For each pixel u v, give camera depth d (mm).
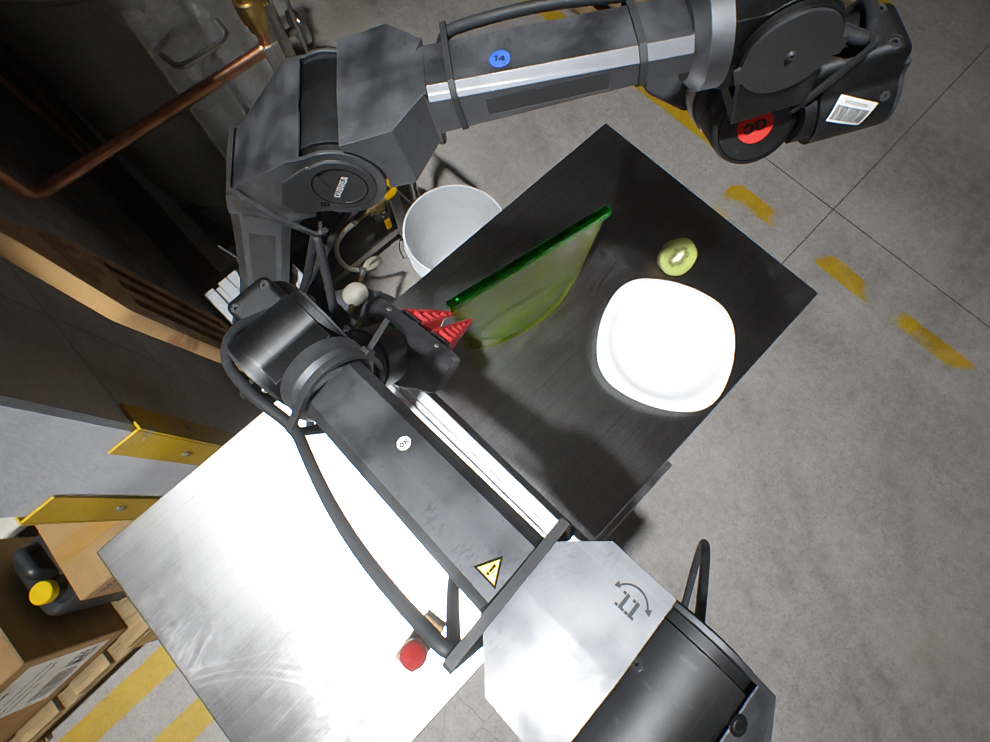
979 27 2115
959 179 1886
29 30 789
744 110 301
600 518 643
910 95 2000
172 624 598
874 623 1433
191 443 670
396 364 416
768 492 1535
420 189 1830
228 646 593
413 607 205
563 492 652
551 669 189
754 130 332
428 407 640
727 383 699
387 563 623
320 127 283
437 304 726
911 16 2126
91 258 532
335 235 395
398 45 281
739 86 282
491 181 1845
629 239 763
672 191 790
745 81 276
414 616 202
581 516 643
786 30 247
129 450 581
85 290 474
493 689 189
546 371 699
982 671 1402
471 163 1867
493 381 694
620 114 1946
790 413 1609
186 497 641
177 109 791
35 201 933
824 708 1368
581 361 705
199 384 896
